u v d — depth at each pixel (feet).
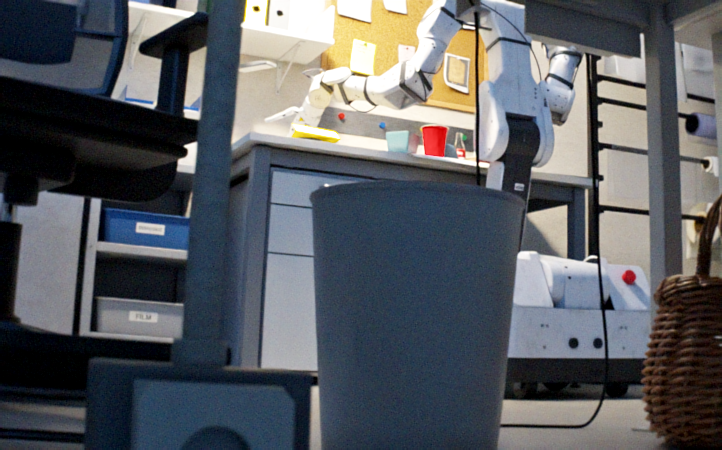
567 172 13.350
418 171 9.750
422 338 3.011
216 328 1.625
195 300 1.615
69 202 8.736
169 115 4.363
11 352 2.004
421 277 3.046
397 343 3.009
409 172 9.696
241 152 9.395
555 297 7.843
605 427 4.705
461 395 3.023
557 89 9.613
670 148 4.843
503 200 3.240
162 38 5.271
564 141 13.447
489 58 9.791
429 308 3.031
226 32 1.750
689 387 3.499
